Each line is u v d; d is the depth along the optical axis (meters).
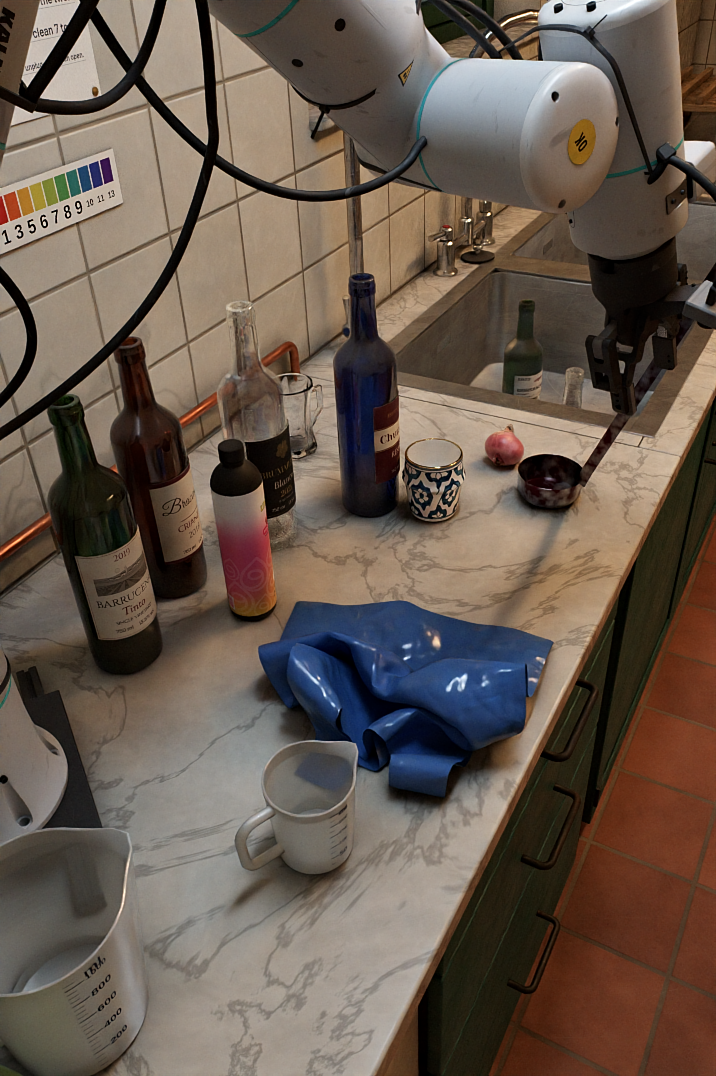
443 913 0.704
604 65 0.650
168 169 1.113
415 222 1.749
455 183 0.700
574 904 1.670
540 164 0.627
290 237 1.385
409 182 0.752
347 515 1.148
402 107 0.684
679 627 2.256
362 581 1.039
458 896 0.716
